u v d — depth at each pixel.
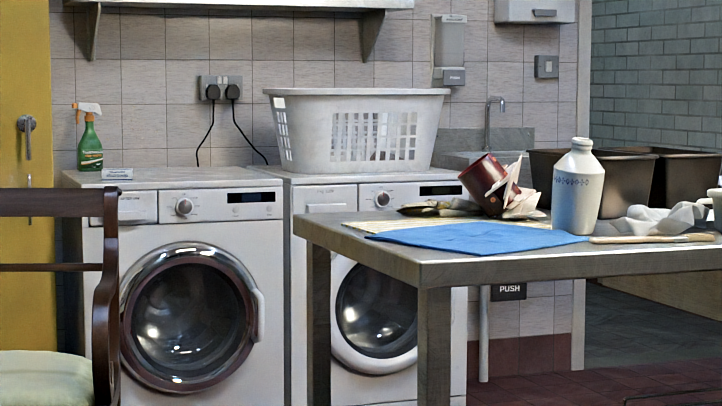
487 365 4.540
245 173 3.799
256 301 3.566
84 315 3.441
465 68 4.446
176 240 3.510
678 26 5.884
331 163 3.774
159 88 4.063
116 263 2.944
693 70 5.781
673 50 5.931
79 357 2.899
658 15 6.042
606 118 6.539
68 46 3.946
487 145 4.447
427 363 1.689
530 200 2.135
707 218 2.060
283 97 3.790
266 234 3.603
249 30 4.150
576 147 1.906
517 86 4.527
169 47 4.061
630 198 2.152
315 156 3.757
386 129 4.158
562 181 1.903
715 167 2.211
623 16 6.345
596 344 5.188
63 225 3.898
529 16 4.372
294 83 4.225
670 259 1.787
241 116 4.171
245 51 4.153
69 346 3.850
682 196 2.202
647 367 4.776
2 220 3.478
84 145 3.843
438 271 1.657
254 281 3.606
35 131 3.486
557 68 4.538
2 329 3.509
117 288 3.001
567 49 4.585
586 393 4.379
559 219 1.920
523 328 4.640
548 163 2.270
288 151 3.845
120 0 3.734
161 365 3.507
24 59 3.455
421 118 3.853
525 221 2.077
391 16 4.325
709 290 2.110
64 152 3.976
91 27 3.918
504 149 4.518
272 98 3.899
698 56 5.740
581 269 1.735
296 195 3.640
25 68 3.458
